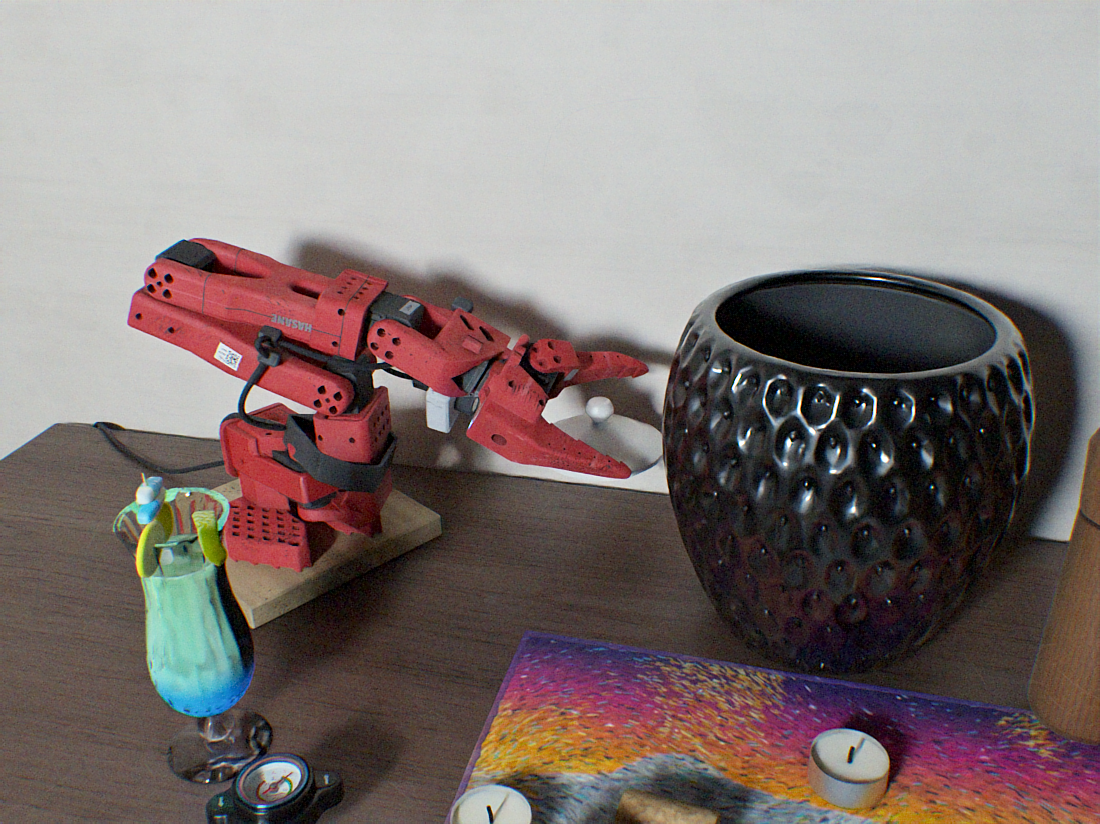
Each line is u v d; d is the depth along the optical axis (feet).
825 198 2.213
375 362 2.217
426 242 2.507
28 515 2.565
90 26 2.495
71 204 2.733
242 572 2.231
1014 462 1.730
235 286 2.002
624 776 1.766
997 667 1.992
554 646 2.074
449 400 2.263
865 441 1.642
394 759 1.819
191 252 2.090
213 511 1.630
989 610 2.146
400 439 2.779
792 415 1.668
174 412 2.947
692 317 1.919
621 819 1.613
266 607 2.148
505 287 2.503
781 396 1.689
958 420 1.643
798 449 1.682
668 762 1.792
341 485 2.168
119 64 2.519
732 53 2.137
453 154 2.392
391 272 2.567
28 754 1.851
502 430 2.013
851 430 1.639
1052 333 2.209
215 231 2.651
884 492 1.668
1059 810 1.681
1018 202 2.115
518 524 2.477
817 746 1.752
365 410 2.140
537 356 2.076
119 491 2.658
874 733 1.843
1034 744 1.809
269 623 2.165
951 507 1.681
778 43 2.105
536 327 2.527
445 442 2.744
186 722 1.913
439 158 2.405
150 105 2.544
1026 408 1.767
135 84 2.531
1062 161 2.060
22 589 2.292
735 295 2.010
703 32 2.134
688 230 2.322
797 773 1.764
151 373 2.907
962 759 1.783
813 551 1.730
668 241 2.346
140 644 2.114
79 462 2.799
